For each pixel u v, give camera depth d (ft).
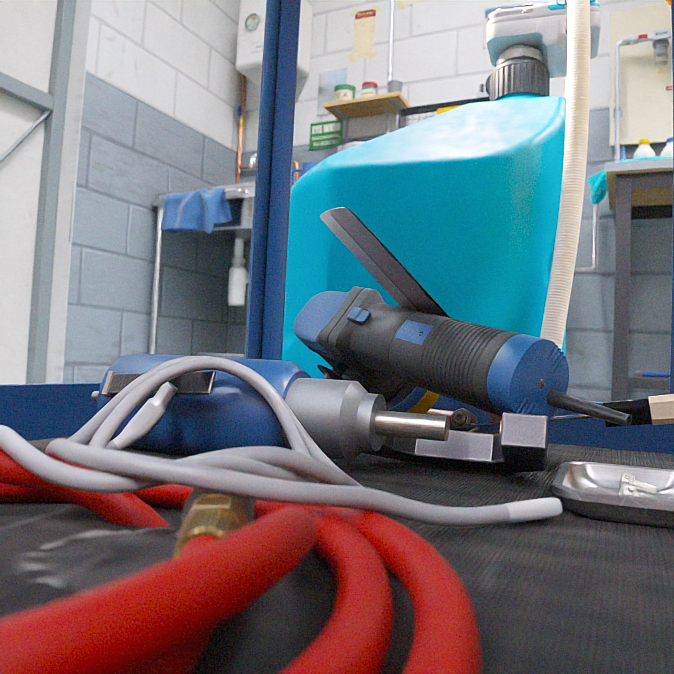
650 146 6.630
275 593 0.565
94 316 6.757
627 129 6.656
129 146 7.157
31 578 0.562
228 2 8.786
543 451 1.022
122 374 1.256
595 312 6.809
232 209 7.101
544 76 2.990
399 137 2.783
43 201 6.416
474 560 0.686
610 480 1.114
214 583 0.352
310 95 8.646
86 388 1.516
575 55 2.357
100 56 6.686
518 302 2.447
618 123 6.547
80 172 6.512
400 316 1.377
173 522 0.782
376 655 0.389
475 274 2.454
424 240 2.532
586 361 6.825
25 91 6.118
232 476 0.649
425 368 1.262
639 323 6.597
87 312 6.665
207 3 8.351
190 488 0.828
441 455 1.231
